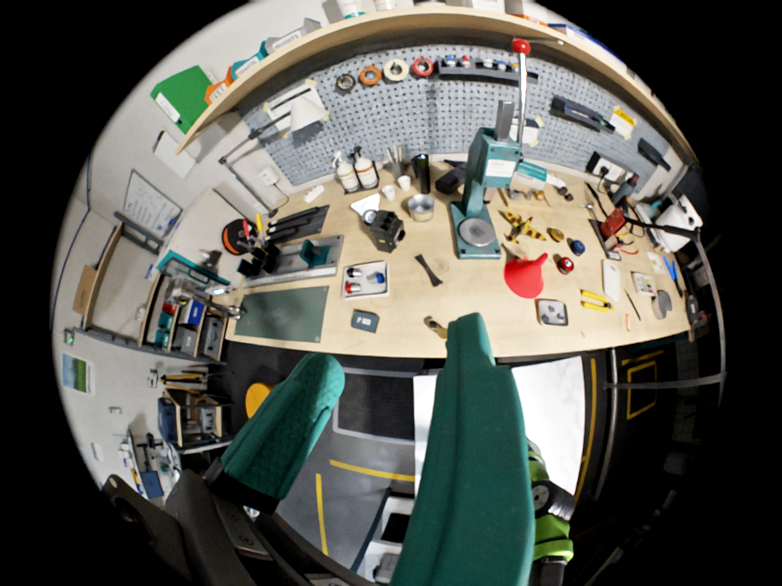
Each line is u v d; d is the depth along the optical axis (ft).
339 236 1.732
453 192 1.690
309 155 1.774
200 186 1.758
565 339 1.032
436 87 0.947
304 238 1.948
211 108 0.445
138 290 2.453
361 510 3.046
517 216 1.438
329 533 2.812
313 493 3.385
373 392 4.030
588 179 1.378
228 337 1.792
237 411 4.677
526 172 1.398
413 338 1.314
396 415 3.750
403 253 1.561
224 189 2.028
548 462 0.992
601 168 0.961
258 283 1.848
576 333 1.016
